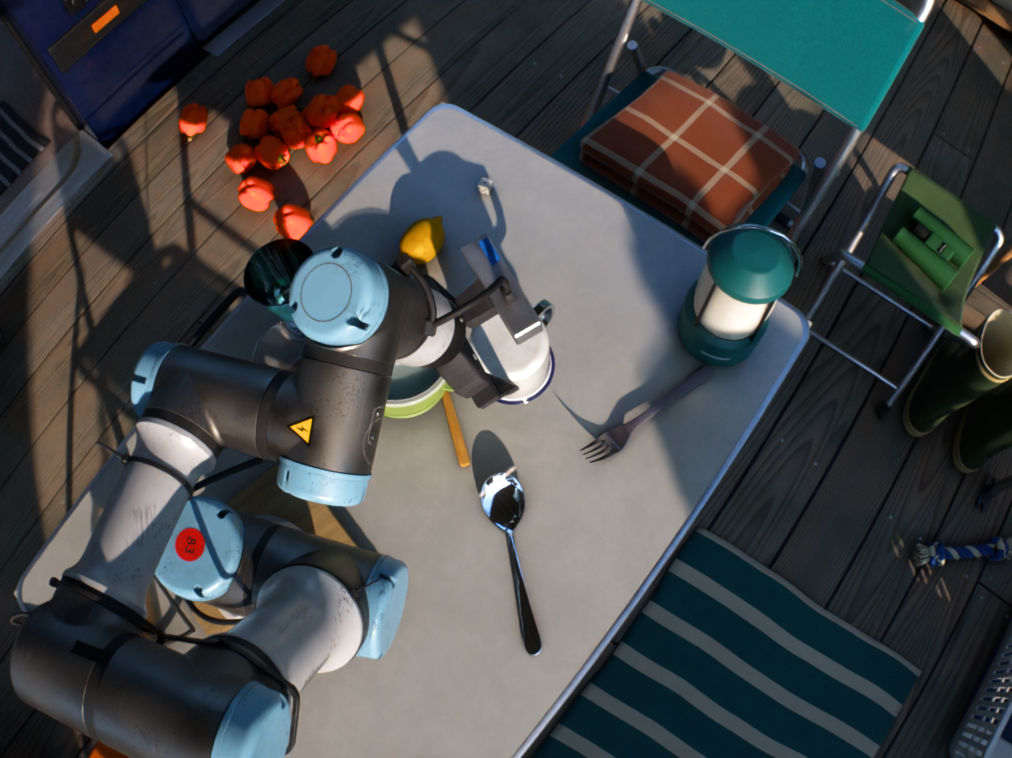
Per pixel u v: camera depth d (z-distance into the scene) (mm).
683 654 1399
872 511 1491
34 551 1497
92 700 353
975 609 1396
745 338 885
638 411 855
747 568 1456
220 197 1833
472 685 748
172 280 1746
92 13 1615
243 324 910
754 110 1893
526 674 751
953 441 1541
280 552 597
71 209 1850
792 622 1410
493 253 607
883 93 1044
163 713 351
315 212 1801
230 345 899
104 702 352
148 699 354
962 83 1953
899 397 1584
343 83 1962
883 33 991
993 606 1395
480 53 1986
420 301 522
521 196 966
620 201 959
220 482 835
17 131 1979
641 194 1220
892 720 1318
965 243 1226
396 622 635
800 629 1404
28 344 1697
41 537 1509
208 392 480
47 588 787
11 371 1670
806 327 888
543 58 1973
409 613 778
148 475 448
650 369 873
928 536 1464
